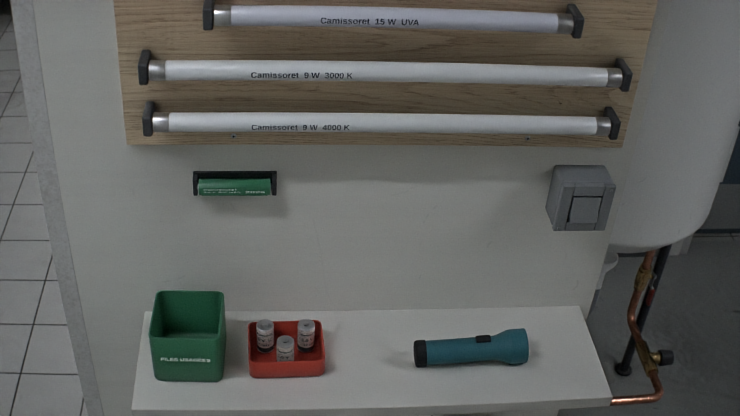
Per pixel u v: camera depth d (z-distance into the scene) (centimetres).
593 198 124.0
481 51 113.7
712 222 311.4
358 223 130.3
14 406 232.0
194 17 107.4
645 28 113.5
